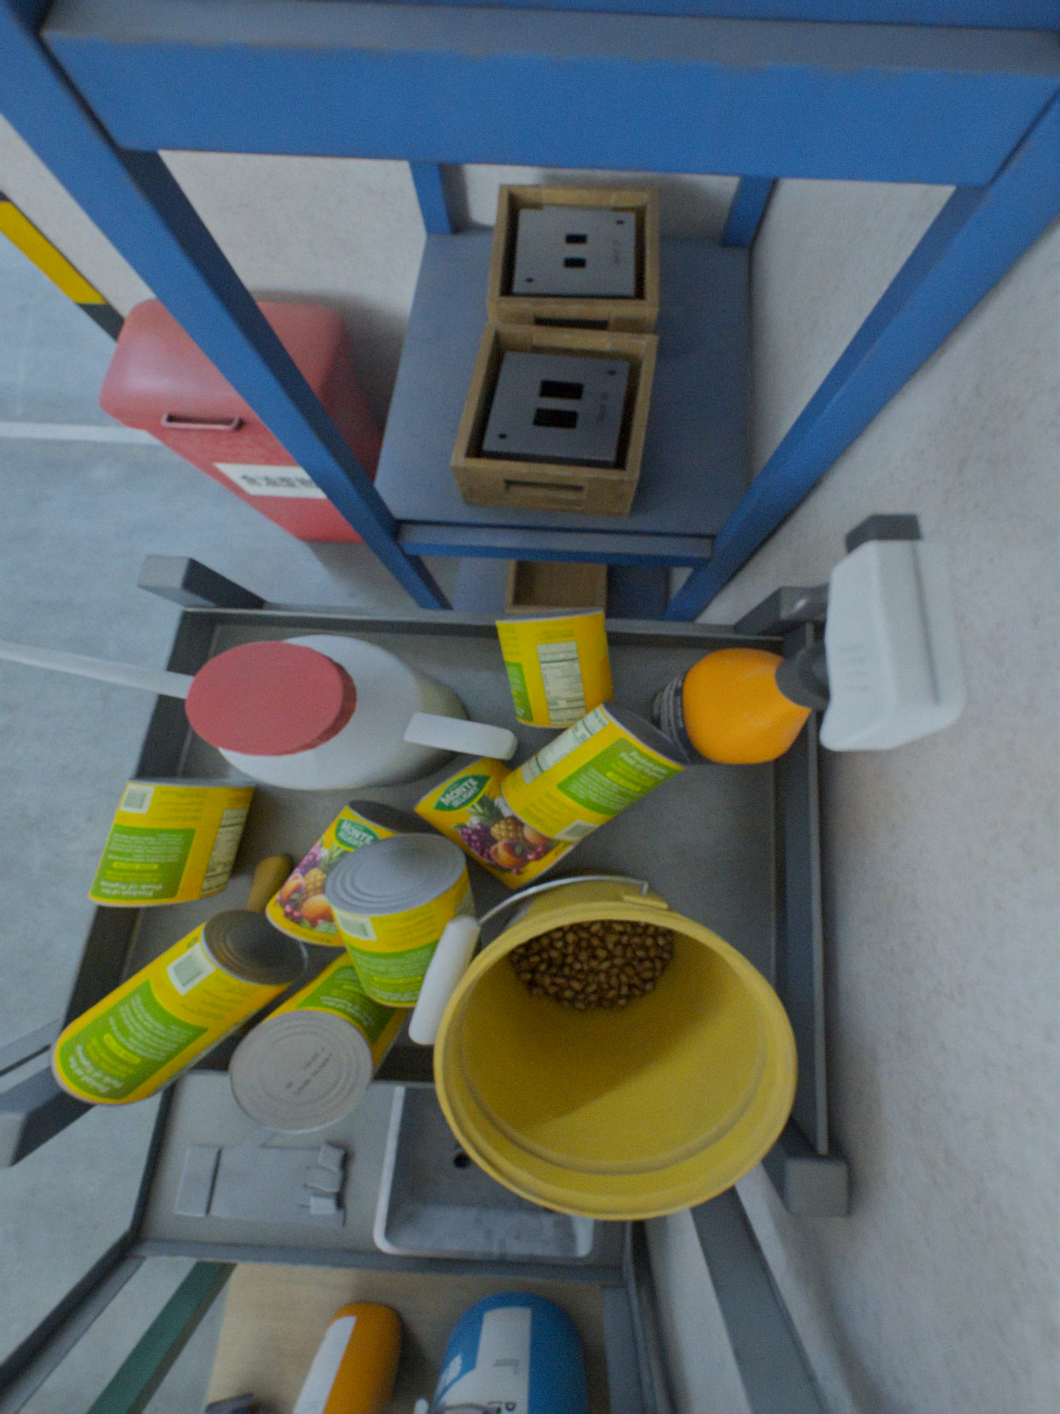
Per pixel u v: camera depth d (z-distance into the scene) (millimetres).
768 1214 363
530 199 550
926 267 222
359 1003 283
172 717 382
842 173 188
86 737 1015
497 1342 605
